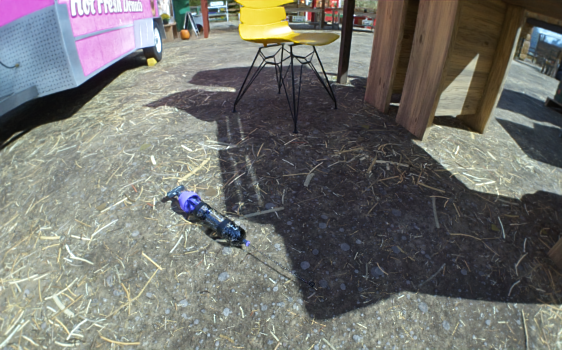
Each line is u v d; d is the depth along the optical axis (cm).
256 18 130.2
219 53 344.2
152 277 61.9
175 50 406.5
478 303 53.9
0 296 46.7
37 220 74.7
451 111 134.1
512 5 92.6
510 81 330.1
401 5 114.9
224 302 57.7
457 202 87.2
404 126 138.6
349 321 53.9
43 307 48.6
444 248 70.0
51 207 81.1
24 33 102.3
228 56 319.2
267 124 138.6
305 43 108.5
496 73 118.4
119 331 48.4
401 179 98.9
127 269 63.1
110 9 187.5
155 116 151.7
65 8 113.6
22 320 43.5
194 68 264.5
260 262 67.7
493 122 159.2
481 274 61.1
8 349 35.5
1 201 81.4
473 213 82.0
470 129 144.4
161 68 278.7
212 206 85.5
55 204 82.7
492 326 47.9
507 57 107.9
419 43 111.3
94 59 163.9
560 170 107.9
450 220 79.6
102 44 177.2
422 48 110.3
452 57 110.5
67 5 115.7
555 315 45.1
